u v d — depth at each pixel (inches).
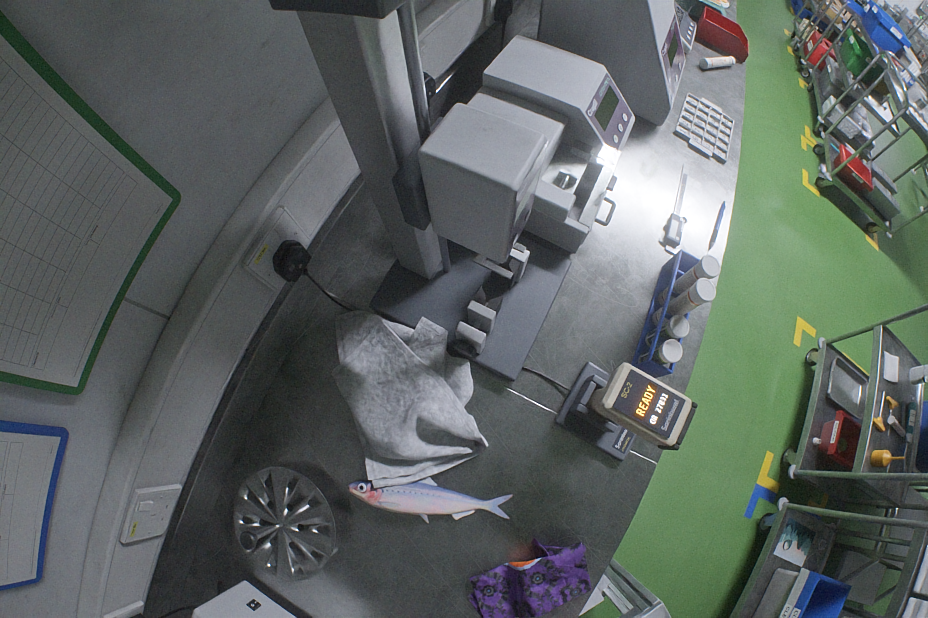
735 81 30.01
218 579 19.81
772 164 68.13
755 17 87.42
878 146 73.52
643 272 24.50
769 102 73.90
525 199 12.61
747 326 58.91
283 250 16.39
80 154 6.61
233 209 14.95
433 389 21.03
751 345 58.07
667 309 21.27
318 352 23.53
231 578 19.88
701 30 30.63
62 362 8.54
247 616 16.16
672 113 28.23
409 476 20.92
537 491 21.38
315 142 15.69
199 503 19.23
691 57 30.66
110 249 9.27
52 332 7.83
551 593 18.38
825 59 64.69
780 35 85.46
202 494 19.31
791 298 60.11
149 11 6.18
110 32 5.47
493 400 22.70
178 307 13.89
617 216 25.53
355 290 24.46
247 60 11.03
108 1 4.72
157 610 16.55
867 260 62.41
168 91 8.76
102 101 6.65
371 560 20.46
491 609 19.20
